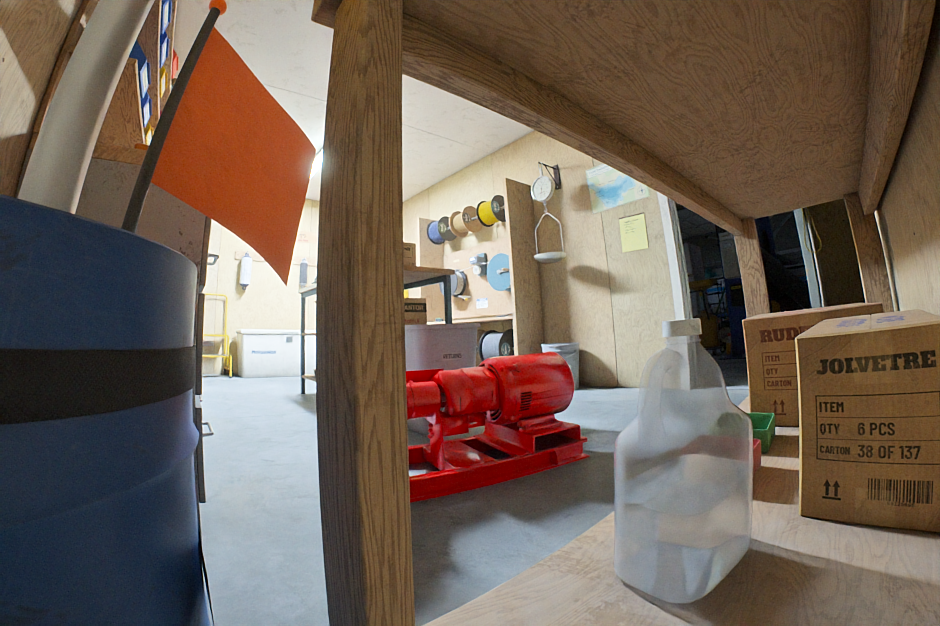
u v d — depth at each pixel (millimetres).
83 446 130
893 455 272
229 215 496
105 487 133
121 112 893
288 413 2245
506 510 931
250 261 4614
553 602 304
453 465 1160
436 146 4007
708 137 675
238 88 533
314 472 1245
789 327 714
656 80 512
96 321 148
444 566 679
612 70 497
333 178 313
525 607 302
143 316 179
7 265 111
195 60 441
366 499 226
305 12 2120
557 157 3434
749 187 943
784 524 342
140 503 155
